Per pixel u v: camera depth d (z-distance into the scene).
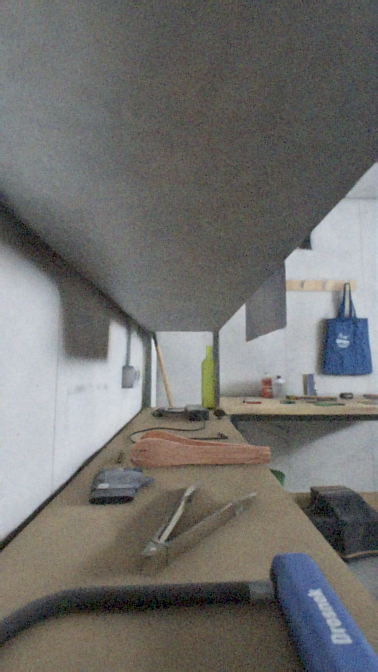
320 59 0.184
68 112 0.222
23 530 0.389
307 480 2.250
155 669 0.211
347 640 0.194
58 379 0.537
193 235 0.431
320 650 0.190
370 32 0.169
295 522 0.409
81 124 0.233
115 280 0.657
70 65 0.188
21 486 0.417
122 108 0.219
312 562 0.273
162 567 0.313
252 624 0.247
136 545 0.356
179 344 2.330
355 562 1.743
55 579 0.299
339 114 0.224
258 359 2.330
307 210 0.361
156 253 0.499
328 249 2.425
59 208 0.357
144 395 1.564
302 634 0.208
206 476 0.580
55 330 0.524
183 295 0.795
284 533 0.382
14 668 0.211
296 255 2.415
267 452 0.663
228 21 0.164
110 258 0.523
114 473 0.554
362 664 0.179
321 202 0.344
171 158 0.271
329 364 2.295
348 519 1.774
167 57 0.183
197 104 0.215
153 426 1.063
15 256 0.401
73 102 0.214
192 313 1.064
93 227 0.406
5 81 0.198
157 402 2.286
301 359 2.336
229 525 0.402
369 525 1.748
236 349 2.335
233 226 0.403
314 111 0.221
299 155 0.267
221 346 2.335
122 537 0.373
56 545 0.356
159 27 0.166
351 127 0.236
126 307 0.957
